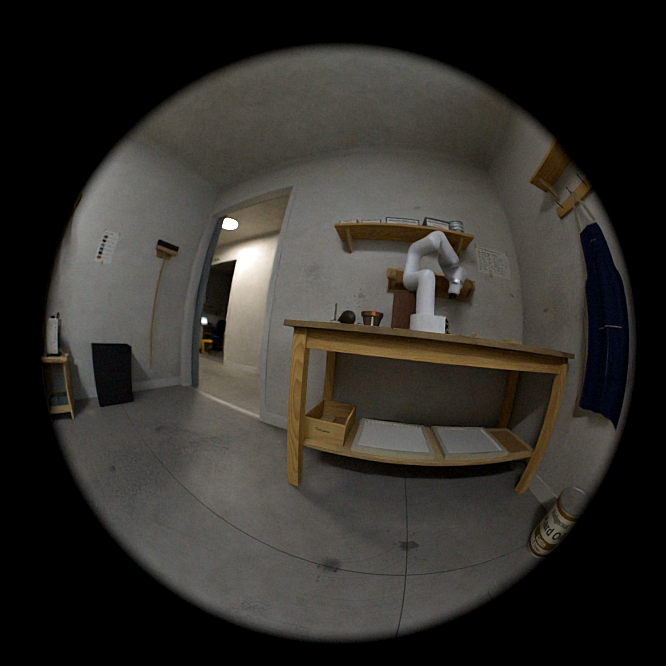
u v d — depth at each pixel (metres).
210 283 4.883
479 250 0.971
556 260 0.458
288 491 0.670
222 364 3.262
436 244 0.711
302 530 0.453
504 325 0.937
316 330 0.709
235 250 3.218
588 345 0.260
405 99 0.447
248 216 2.404
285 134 0.942
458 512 0.485
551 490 0.242
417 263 0.831
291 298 1.307
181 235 1.384
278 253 1.329
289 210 1.320
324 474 0.842
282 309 1.324
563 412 0.393
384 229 1.009
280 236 1.331
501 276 0.930
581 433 0.214
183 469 0.564
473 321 1.002
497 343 0.501
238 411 1.443
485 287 0.973
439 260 0.845
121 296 0.856
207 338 5.032
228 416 1.301
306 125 0.852
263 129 0.825
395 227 0.964
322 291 1.250
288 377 1.307
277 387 1.330
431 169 1.026
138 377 1.118
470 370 1.005
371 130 0.886
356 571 0.273
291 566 0.273
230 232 2.855
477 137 0.553
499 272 0.933
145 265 1.056
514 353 0.514
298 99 0.526
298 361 0.710
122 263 0.776
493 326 0.961
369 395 1.167
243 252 3.154
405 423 0.999
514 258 0.888
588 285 0.227
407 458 0.676
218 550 0.242
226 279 5.529
